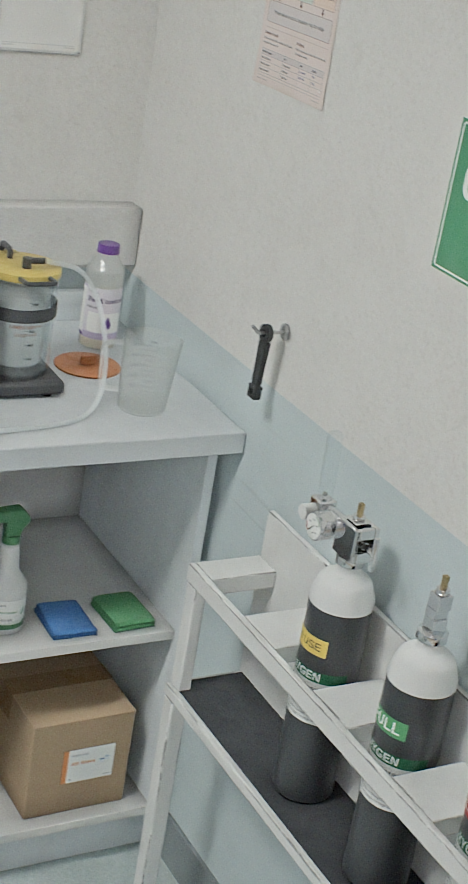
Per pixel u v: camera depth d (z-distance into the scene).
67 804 2.698
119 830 2.803
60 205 2.652
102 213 2.685
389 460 2.093
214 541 2.561
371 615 2.080
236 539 2.493
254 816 2.494
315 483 2.267
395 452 2.080
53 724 2.604
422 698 1.890
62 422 2.354
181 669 2.378
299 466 2.304
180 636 2.374
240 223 2.420
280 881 2.431
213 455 2.484
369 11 2.073
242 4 2.374
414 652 1.900
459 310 1.936
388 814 1.962
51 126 2.622
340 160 2.157
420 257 2.003
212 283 2.514
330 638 2.060
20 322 2.357
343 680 2.090
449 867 1.783
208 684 2.422
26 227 2.626
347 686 2.079
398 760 1.929
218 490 2.538
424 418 2.016
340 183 2.160
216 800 2.611
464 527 1.954
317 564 2.249
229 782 2.565
